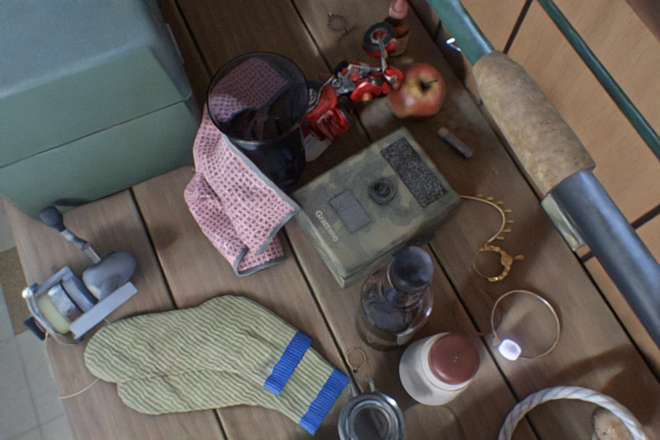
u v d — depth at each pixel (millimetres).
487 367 527
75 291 511
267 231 528
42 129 459
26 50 427
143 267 564
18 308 1381
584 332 538
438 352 425
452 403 516
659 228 442
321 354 533
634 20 381
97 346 530
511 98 226
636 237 206
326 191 531
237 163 501
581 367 527
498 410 514
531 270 560
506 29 523
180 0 682
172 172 602
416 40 659
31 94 426
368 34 588
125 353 527
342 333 539
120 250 571
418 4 668
